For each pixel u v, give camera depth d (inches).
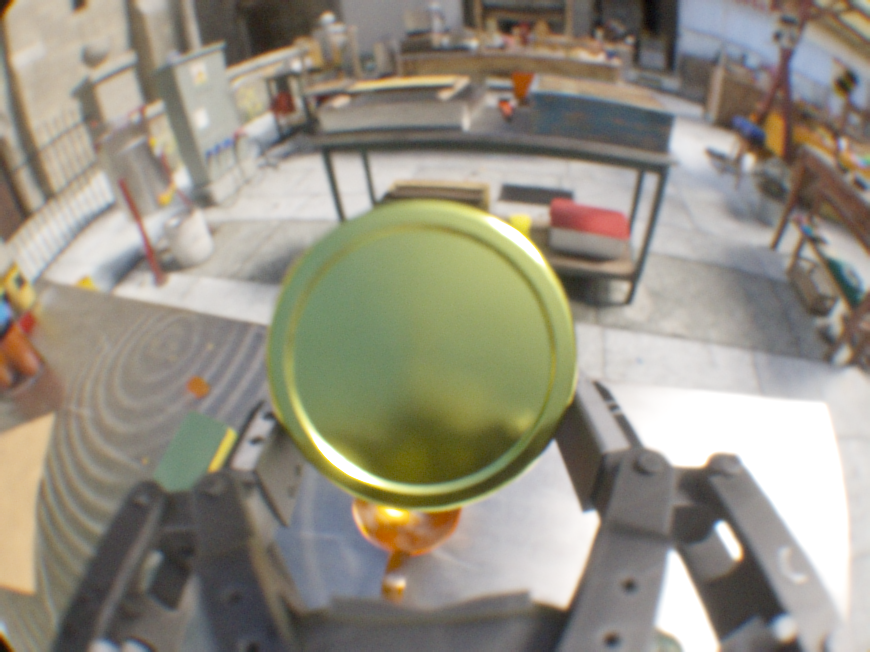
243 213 103.25
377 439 3.33
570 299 66.11
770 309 59.90
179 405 15.36
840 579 5.91
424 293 3.33
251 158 120.29
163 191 75.51
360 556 10.80
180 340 18.51
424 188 73.60
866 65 48.46
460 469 3.36
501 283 3.36
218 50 87.50
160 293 79.80
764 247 74.93
